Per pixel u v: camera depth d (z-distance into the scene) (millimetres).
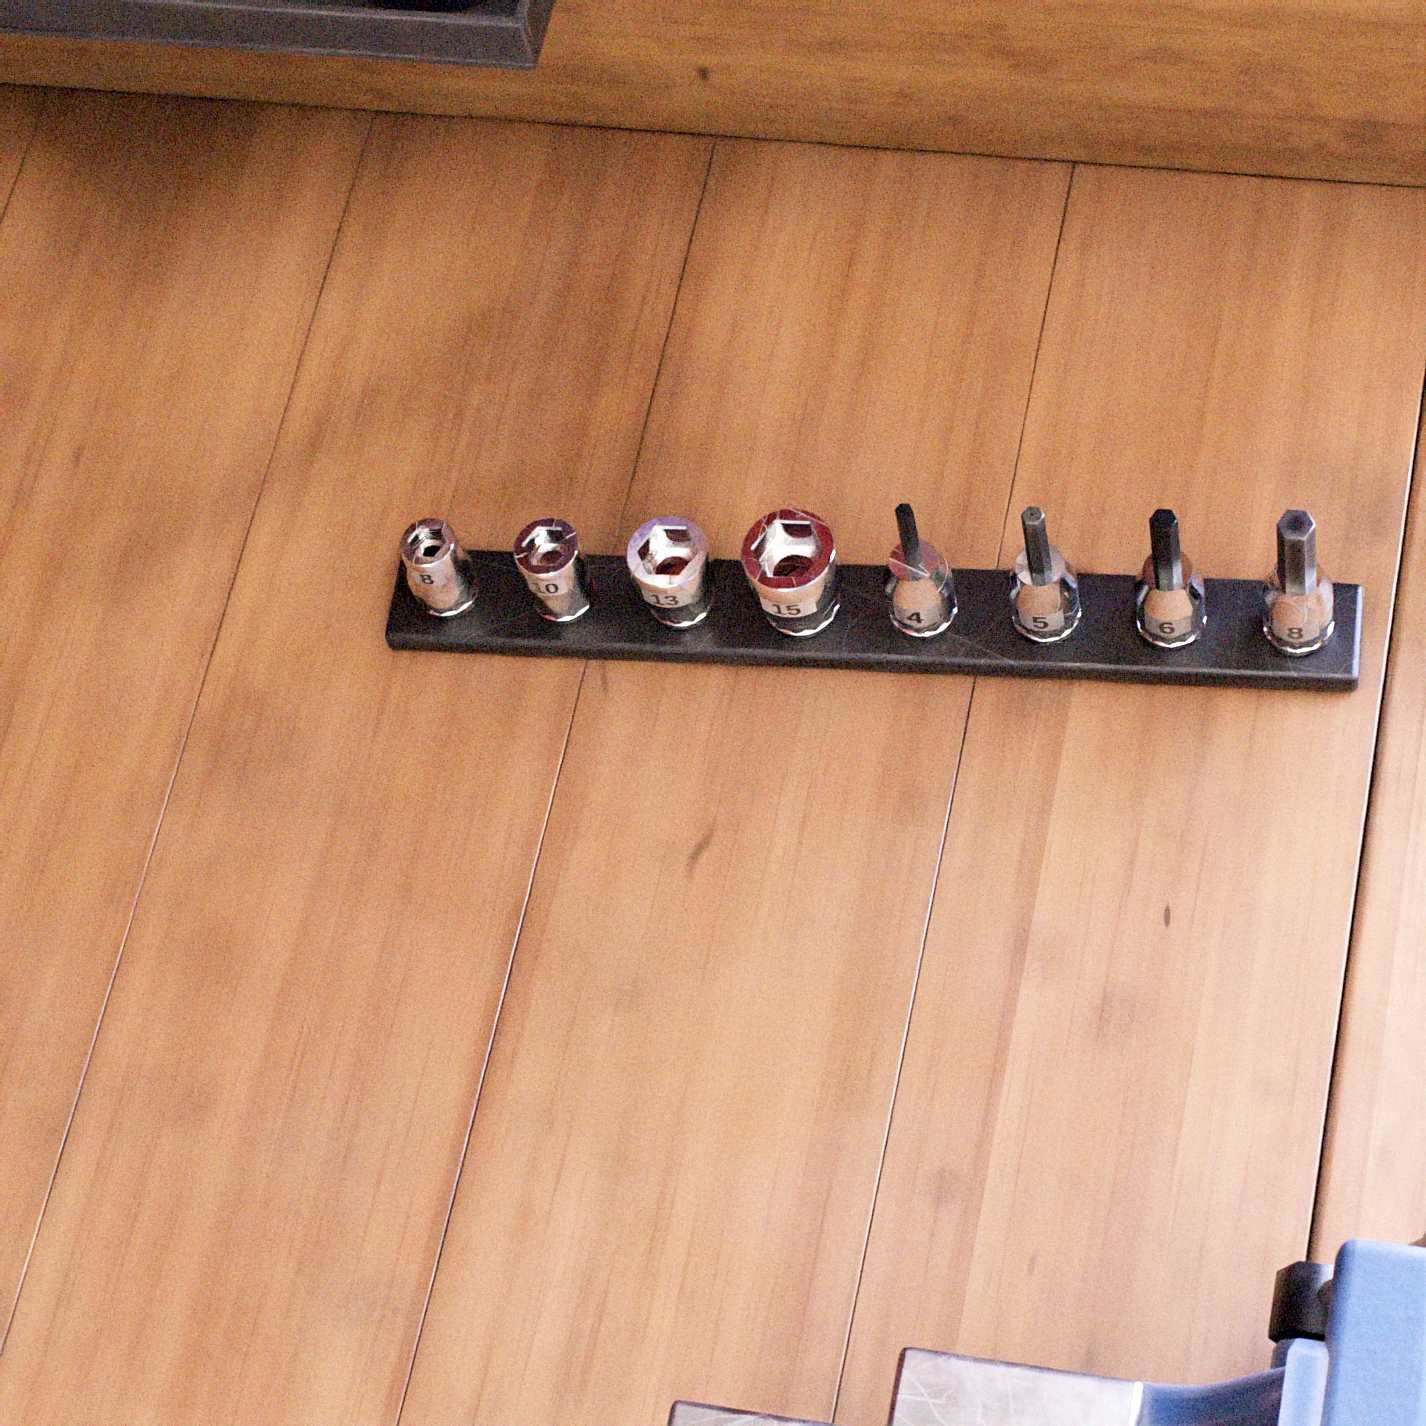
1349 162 935
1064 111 941
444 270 976
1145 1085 832
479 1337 828
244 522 947
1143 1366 801
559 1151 847
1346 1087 824
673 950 868
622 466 937
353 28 853
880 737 887
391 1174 851
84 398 974
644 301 961
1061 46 917
